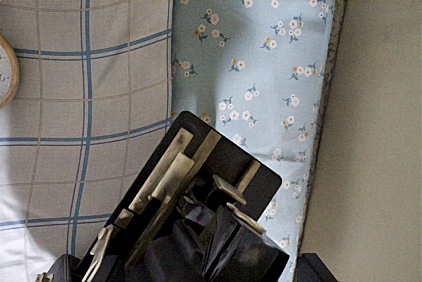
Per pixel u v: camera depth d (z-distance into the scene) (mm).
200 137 235
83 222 264
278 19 274
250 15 268
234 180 247
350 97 330
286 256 150
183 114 230
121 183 265
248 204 253
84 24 241
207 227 163
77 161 256
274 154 293
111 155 261
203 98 271
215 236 155
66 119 249
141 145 265
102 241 220
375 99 303
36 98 242
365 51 317
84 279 211
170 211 235
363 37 321
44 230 260
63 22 238
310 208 371
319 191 360
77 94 248
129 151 264
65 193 258
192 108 270
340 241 328
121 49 249
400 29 285
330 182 346
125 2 244
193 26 259
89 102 250
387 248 281
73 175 257
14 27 232
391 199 280
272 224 305
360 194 310
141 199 231
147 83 257
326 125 358
